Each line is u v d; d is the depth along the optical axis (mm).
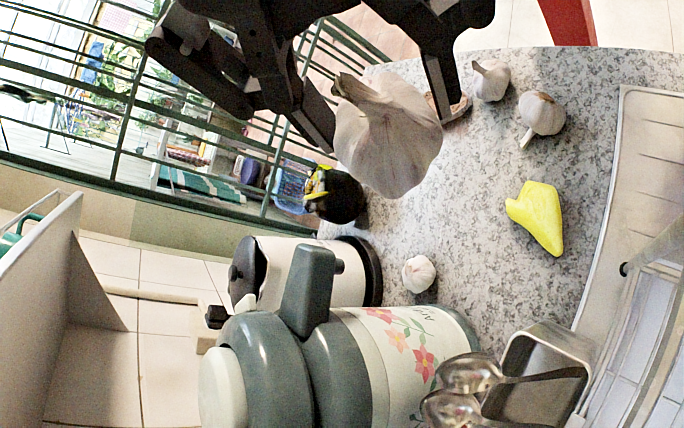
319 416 176
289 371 172
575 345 180
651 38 615
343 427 171
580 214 263
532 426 207
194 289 640
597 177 251
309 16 89
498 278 333
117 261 586
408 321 283
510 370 224
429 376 243
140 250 707
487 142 377
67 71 2492
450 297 382
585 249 253
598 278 233
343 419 172
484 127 384
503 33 1192
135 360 342
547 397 233
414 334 266
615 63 234
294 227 1160
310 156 2415
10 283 127
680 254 162
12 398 110
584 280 247
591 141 260
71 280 321
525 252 311
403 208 480
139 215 762
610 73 240
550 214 268
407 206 474
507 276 324
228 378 169
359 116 128
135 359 344
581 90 272
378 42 1981
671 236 56
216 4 82
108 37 622
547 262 287
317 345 201
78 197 330
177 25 93
